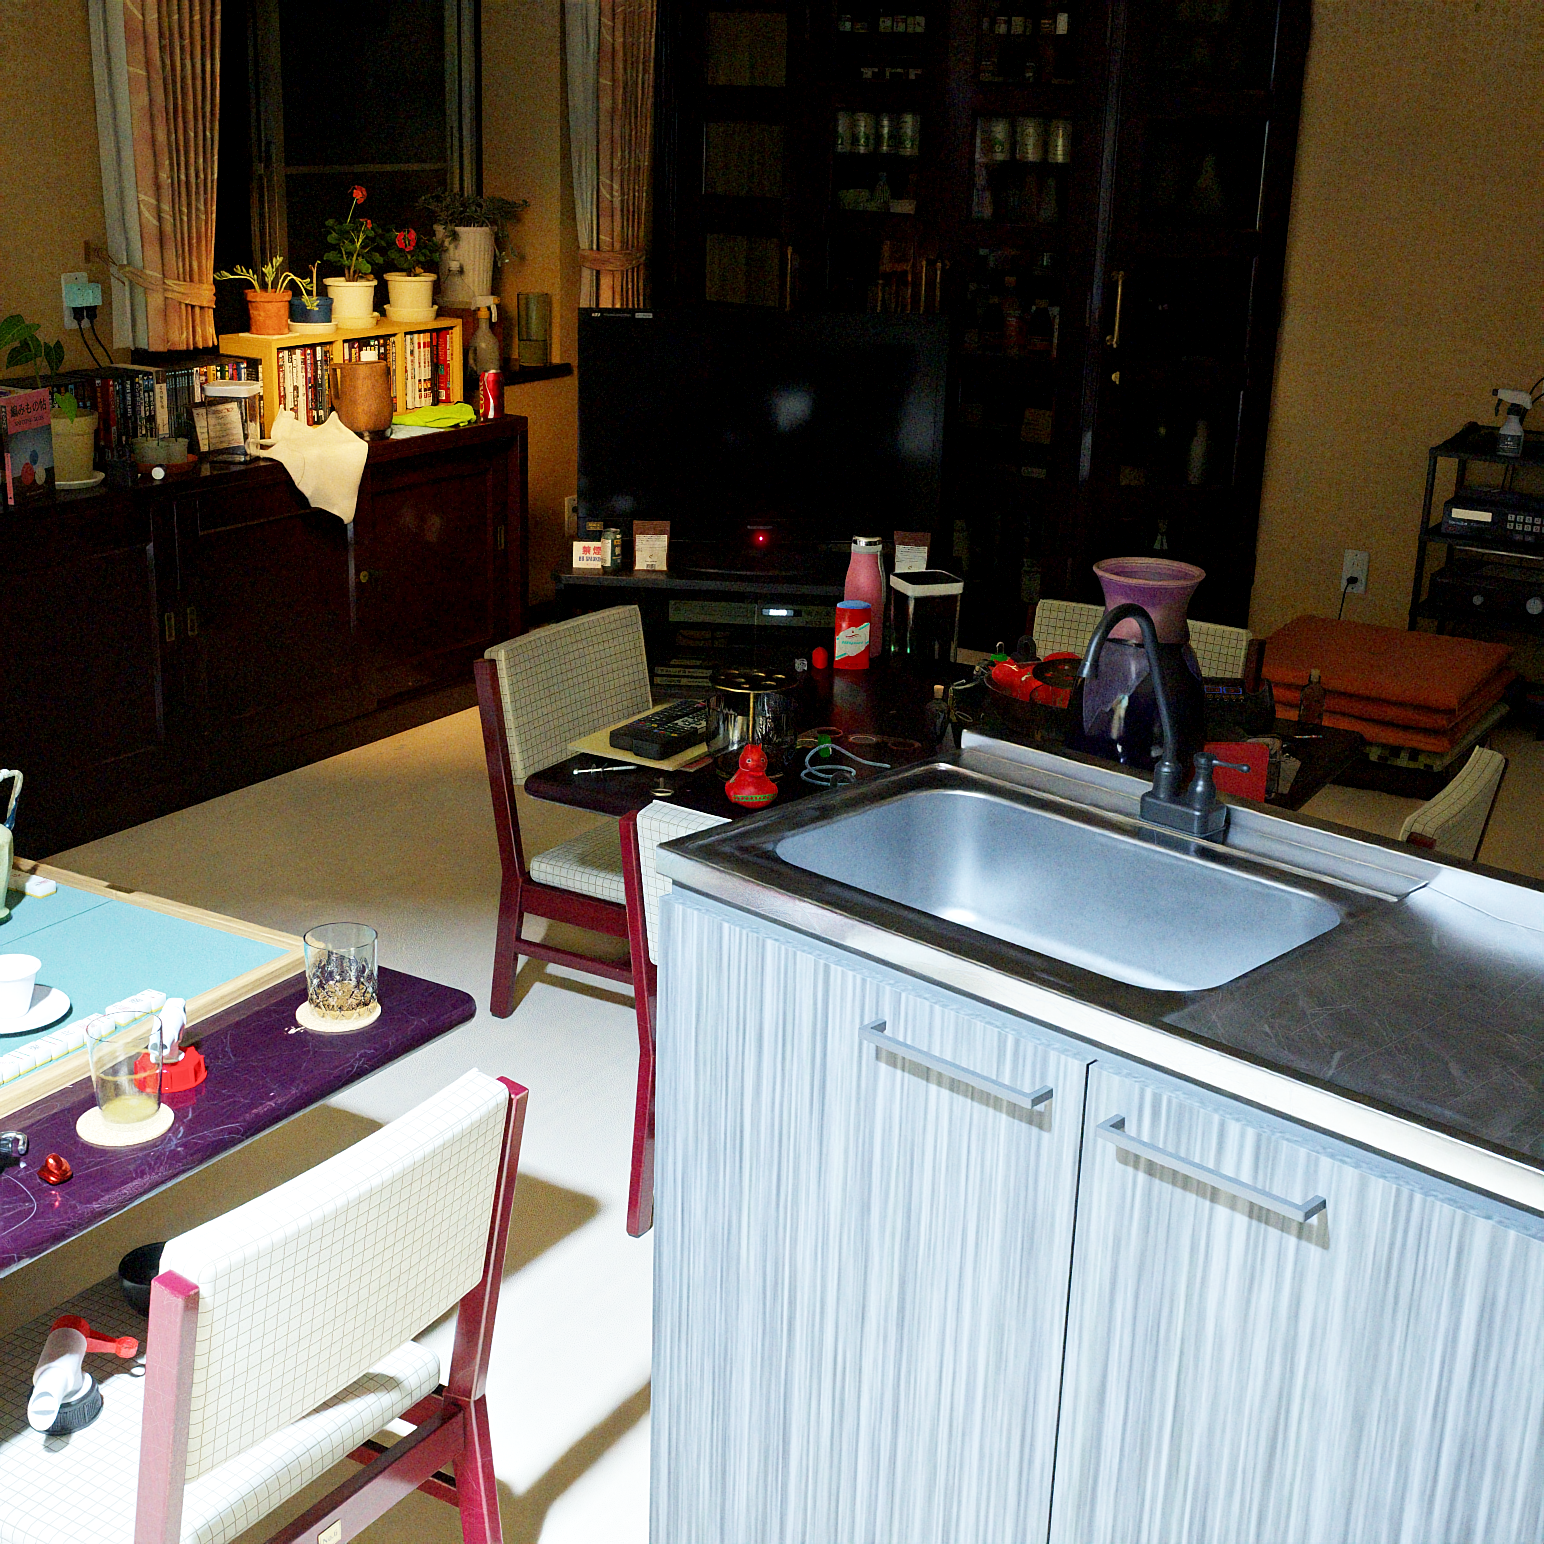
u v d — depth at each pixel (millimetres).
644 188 6150
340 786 4906
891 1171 1873
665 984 2032
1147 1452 1735
